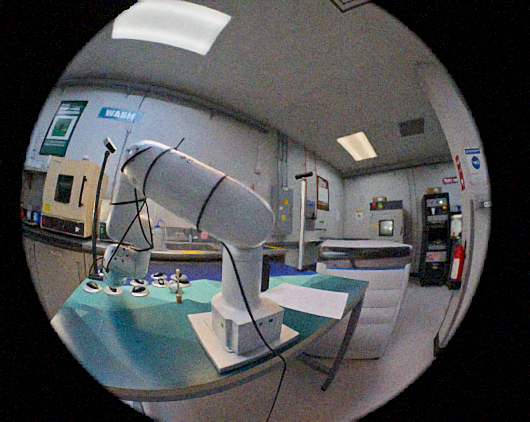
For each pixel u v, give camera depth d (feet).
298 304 1.459
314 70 3.920
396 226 7.286
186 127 5.376
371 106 4.852
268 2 1.527
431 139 4.817
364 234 11.266
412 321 2.743
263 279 1.853
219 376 0.482
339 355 1.704
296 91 5.181
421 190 7.388
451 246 4.190
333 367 1.667
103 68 2.320
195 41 2.795
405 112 4.197
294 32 2.517
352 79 3.823
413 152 6.957
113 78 3.100
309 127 7.614
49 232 1.313
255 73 4.431
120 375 0.226
